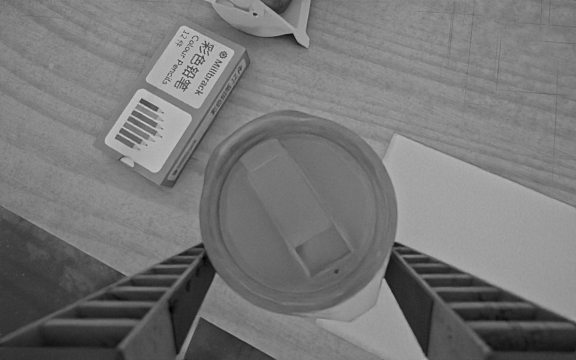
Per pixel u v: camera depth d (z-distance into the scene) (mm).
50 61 337
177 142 282
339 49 321
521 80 304
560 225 276
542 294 266
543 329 62
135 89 294
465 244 277
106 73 330
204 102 288
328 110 309
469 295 79
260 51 325
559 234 274
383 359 263
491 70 307
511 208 281
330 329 270
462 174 289
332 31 325
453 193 286
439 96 305
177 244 292
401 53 316
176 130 284
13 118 326
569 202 280
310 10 331
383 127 302
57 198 307
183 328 87
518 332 63
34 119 325
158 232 295
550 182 284
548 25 313
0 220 1083
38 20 348
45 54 339
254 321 275
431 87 307
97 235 297
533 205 280
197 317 854
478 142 294
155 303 76
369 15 326
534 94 300
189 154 300
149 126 286
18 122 325
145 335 67
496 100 301
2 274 1046
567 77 302
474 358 58
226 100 316
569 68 303
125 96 293
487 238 277
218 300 280
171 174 286
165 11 341
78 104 325
